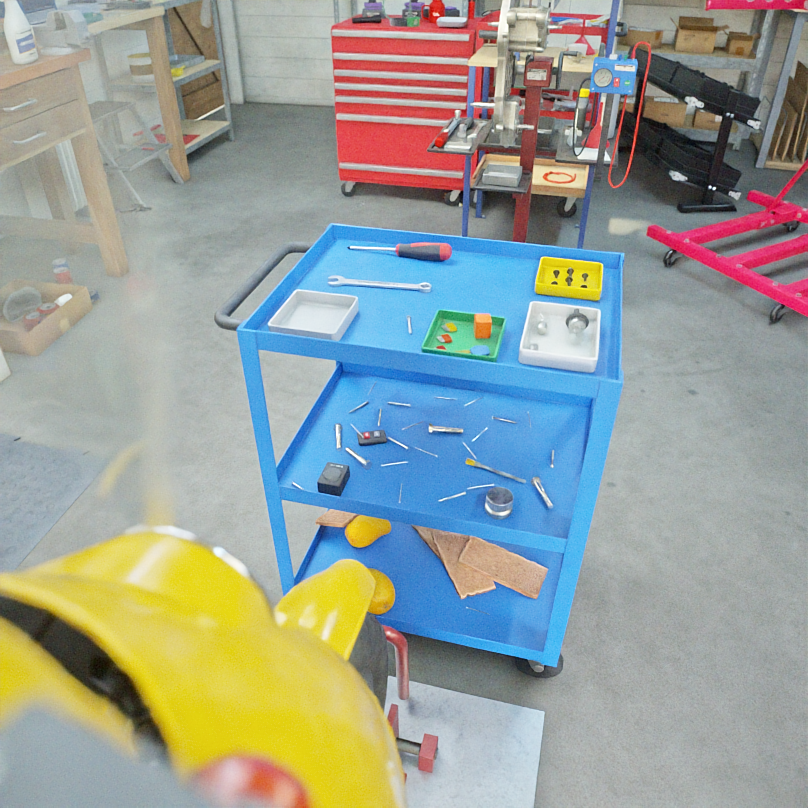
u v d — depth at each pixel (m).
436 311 1.122
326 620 0.766
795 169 4.055
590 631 1.522
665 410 2.166
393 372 1.515
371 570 1.434
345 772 0.361
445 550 1.511
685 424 2.109
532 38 2.001
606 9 4.061
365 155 3.474
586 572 1.655
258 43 5.122
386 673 1.048
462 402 1.453
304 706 0.365
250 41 5.128
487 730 1.170
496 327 1.073
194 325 2.608
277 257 1.276
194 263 3.044
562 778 1.265
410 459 1.310
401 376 1.516
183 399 2.229
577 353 1.014
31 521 1.790
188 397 2.238
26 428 2.113
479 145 2.478
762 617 1.543
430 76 3.141
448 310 1.080
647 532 1.756
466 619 1.393
